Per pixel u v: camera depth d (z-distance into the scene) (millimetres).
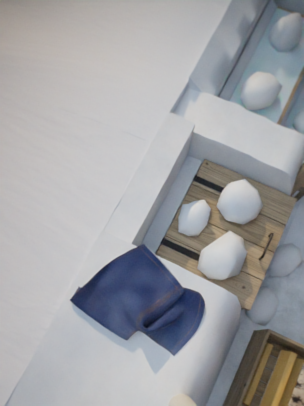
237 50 1435
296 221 1763
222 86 1513
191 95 1366
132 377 1056
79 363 1073
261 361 1521
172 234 1344
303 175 1354
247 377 1401
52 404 1045
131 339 1078
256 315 1574
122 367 1067
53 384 1059
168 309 1079
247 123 1323
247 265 1313
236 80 1562
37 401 1044
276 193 1387
